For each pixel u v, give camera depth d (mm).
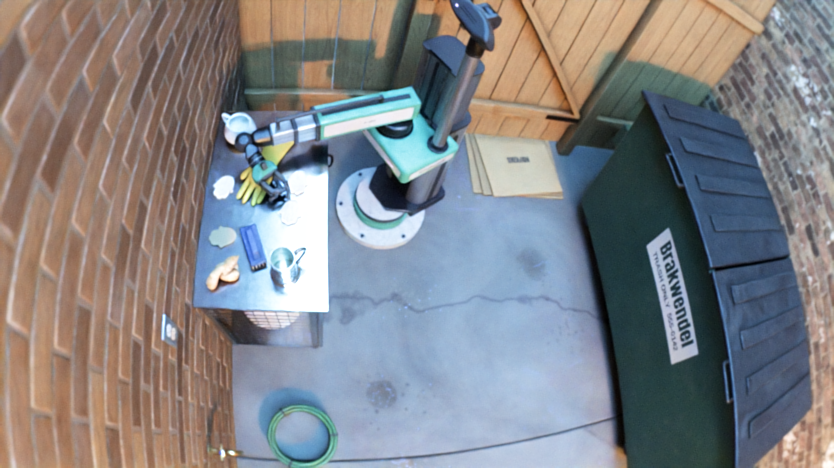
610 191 2209
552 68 2227
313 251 1461
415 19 1824
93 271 617
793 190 1633
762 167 1906
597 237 2353
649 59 2128
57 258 485
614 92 2299
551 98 2452
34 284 411
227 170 1543
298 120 1501
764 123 1849
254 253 1346
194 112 1277
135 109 792
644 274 1890
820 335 1289
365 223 2305
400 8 1839
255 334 1765
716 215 1483
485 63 2188
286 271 1302
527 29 1974
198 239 1403
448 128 1619
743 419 1065
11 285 347
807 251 1501
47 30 379
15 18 282
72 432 434
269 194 1491
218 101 1604
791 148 1627
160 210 1012
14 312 344
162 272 1023
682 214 1606
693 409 1383
